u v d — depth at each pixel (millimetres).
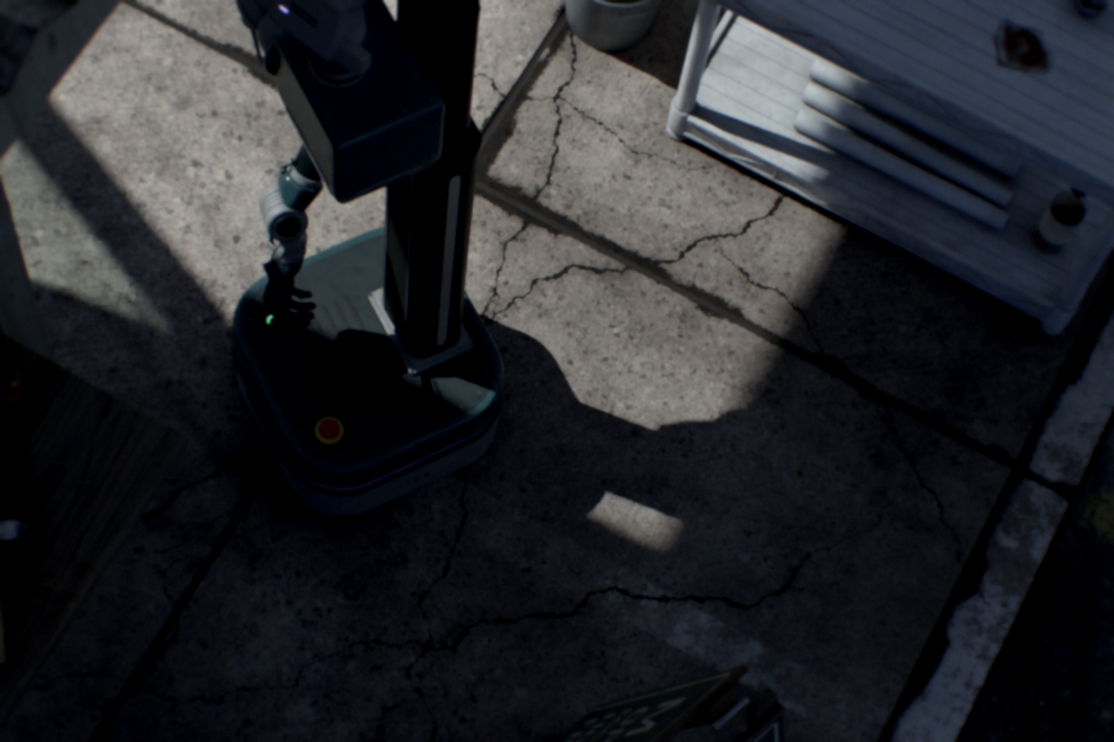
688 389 4185
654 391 4178
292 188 3594
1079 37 3925
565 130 4382
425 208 3402
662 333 4226
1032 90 3873
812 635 4013
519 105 4397
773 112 4334
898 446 4171
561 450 4117
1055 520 4135
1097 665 4029
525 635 3973
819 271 4302
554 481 4092
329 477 3835
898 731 3953
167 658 3907
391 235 3636
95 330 4142
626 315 4235
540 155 4356
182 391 4108
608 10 4299
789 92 4355
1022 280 4230
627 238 4299
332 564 3998
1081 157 3827
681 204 4337
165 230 4234
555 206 4315
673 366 4201
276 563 3991
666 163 4370
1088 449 4198
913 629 4031
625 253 4286
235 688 3895
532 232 4289
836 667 3992
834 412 4188
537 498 4077
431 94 3025
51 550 3008
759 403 4184
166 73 4368
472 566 4016
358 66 2857
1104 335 4295
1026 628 4047
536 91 4412
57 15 1500
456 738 3890
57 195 4246
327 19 2824
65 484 3047
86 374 4107
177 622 3934
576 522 4064
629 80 4438
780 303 4269
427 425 3855
